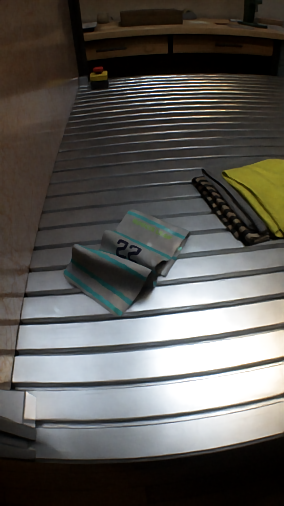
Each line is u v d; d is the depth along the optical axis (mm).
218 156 644
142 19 1150
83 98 972
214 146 676
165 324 371
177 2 1441
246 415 282
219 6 1466
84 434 279
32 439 264
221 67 1797
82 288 410
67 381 323
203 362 332
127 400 306
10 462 761
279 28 1291
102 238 460
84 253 391
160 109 849
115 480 733
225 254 445
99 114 849
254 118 791
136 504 675
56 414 295
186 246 461
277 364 330
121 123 789
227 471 727
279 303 378
